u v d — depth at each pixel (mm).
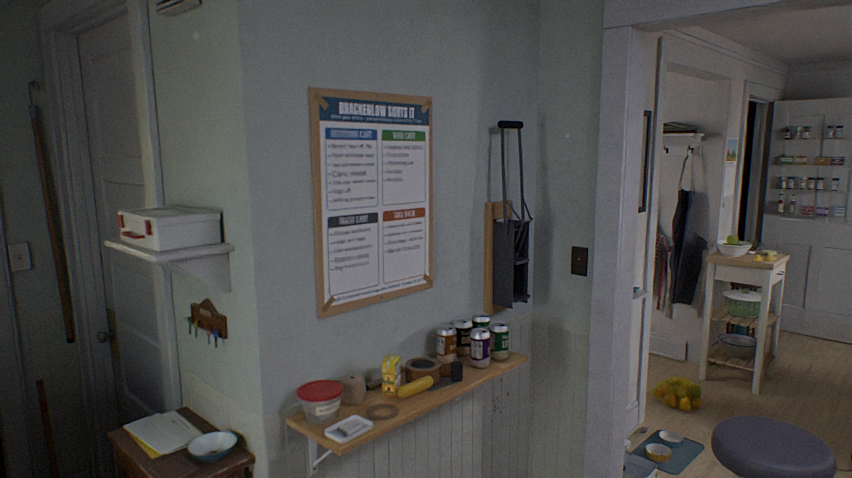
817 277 4785
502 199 2123
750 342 4012
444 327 1865
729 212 4290
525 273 2107
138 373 2353
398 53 1660
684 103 4126
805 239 4812
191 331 1704
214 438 1545
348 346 1646
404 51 1676
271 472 1496
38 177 2374
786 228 4902
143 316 2224
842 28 3462
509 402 2316
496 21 1977
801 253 4856
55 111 2318
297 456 1553
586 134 2095
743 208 5371
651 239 3176
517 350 2315
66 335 2490
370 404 1581
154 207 1567
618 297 2090
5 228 2311
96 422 2526
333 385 1520
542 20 2159
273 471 1501
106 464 2571
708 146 4051
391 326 1767
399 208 1721
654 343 4499
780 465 1594
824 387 3871
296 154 1445
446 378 1749
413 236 1780
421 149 1762
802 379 4003
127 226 1468
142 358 2260
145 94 1640
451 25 1812
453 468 2085
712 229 4106
